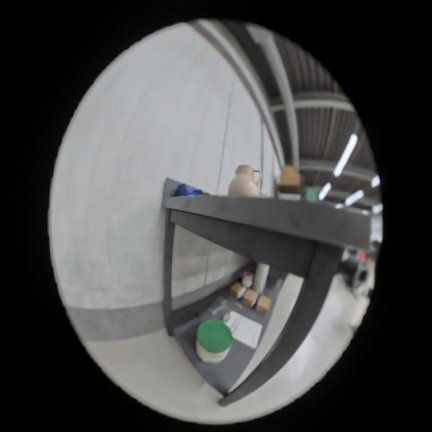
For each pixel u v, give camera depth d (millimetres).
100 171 237
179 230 621
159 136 428
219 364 292
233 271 1230
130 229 397
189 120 536
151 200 468
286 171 2105
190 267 718
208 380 202
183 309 698
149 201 460
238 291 890
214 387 169
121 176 328
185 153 571
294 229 101
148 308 473
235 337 468
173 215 441
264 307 673
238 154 1003
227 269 1112
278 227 117
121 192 341
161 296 549
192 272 737
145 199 442
